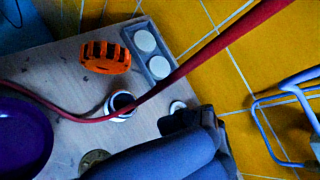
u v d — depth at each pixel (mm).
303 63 333
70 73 405
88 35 442
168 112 496
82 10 696
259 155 510
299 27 313
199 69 527
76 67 414
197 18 454
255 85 422
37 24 1185
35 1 1120
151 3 547
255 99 440
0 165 316
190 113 138
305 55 325
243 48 403
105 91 432
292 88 240
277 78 379
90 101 412
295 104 376
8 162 322
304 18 303
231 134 553
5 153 322
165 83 194
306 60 327
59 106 382
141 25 496
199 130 93
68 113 387
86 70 422
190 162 86
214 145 95
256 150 510
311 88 325
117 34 477
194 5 443
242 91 455
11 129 333
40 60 384
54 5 889
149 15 536
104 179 74
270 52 366
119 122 431
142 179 77
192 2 443
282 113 405
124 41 476
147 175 78
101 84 431
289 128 410
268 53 369
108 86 437
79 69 416
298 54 332
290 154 438
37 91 370
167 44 578
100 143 403
